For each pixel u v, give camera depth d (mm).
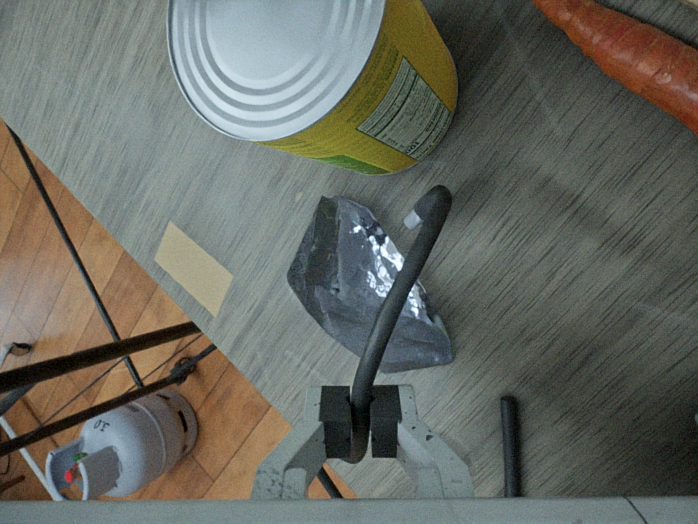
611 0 177
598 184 184
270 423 1358
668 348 179
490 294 206
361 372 136
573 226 189
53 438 1825
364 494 243
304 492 113
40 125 330
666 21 170
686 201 172
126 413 1308
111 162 302
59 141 323
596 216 186
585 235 188
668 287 177
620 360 186
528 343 201
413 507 101
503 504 101
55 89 320
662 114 173
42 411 1841
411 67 142
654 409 183
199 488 1505
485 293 207
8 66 340
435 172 212
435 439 126
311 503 103
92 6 297
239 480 1429
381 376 232
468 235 208
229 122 136
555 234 193
